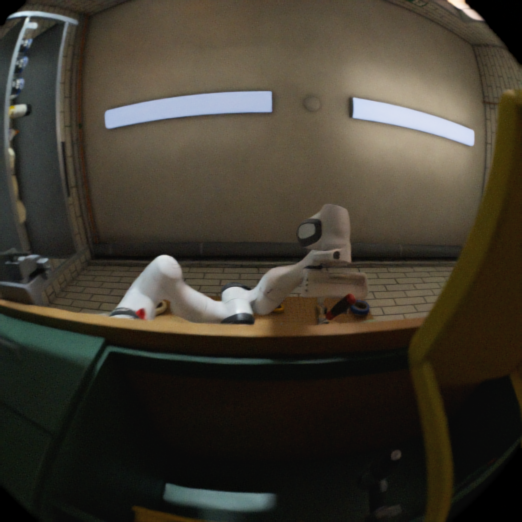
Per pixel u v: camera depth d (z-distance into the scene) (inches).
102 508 10.68
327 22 52.96
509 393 14.42
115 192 79.96
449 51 48.07
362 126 67.16
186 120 69.68
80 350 17.09
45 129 40.46
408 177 72.27
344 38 54.97
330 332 17.54
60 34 29.95
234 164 74.98
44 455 8.41
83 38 51.53
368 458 26.07
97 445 13.91
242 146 72.56
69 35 45.53
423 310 55.06
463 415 22.79
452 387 21.06
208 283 70.38
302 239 32.22
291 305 59.40
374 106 61.23
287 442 25.03
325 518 18.70
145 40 57.58
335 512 19.27
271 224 82.39
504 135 3.73
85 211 78.36
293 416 22.23
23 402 11.34
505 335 5.91
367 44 54.76
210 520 19.53
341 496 21.46
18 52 21.19
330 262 29.53
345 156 71.68
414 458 23.56
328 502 21.00
